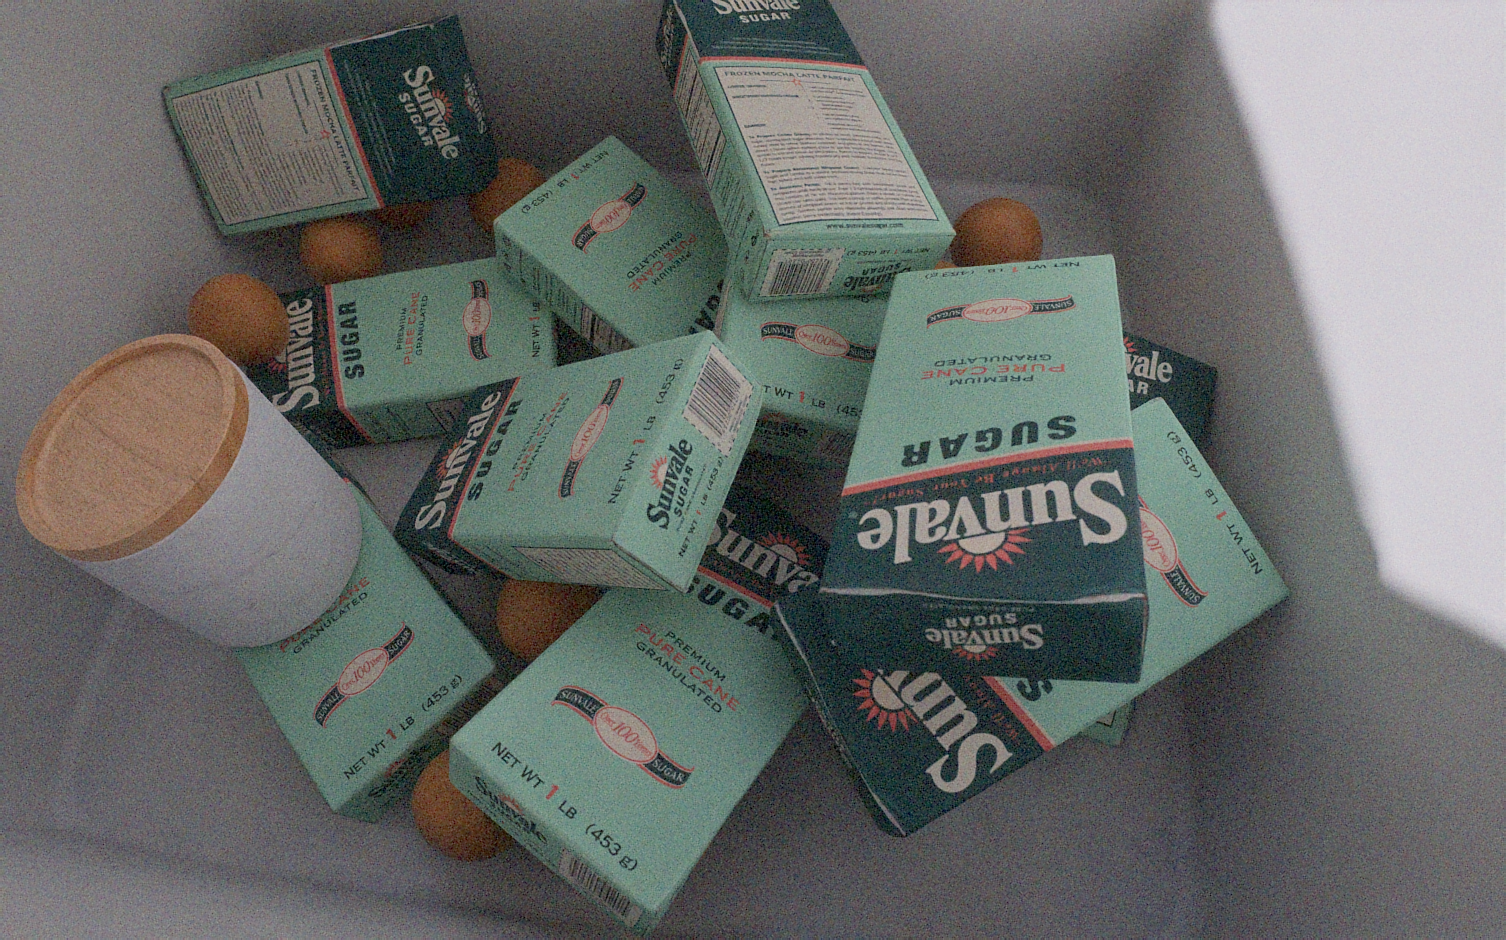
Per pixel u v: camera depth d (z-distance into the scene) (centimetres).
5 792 34.4
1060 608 21.9
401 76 42.1
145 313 43.5
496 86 49.8
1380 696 24.3
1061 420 26.4
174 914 21.1
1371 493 25.7
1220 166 37.1
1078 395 27.0
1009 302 31.5
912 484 26.3
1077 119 48.0
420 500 38.5
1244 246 34.8
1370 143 26.3
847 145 36.5
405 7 45.5
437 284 45.7
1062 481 24.6
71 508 27.9
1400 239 24.8
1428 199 23.4
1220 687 34.1
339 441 45.1
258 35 47.3
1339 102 28.1
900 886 34.5
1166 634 29.0
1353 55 27.1
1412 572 23.4
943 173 52.4
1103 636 22.3
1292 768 28.4
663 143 52.5
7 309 34.9
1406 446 24.1
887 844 35.3
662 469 28.3
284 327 42.7
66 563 38.8
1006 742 28.0
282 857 36.0
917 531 25.0
